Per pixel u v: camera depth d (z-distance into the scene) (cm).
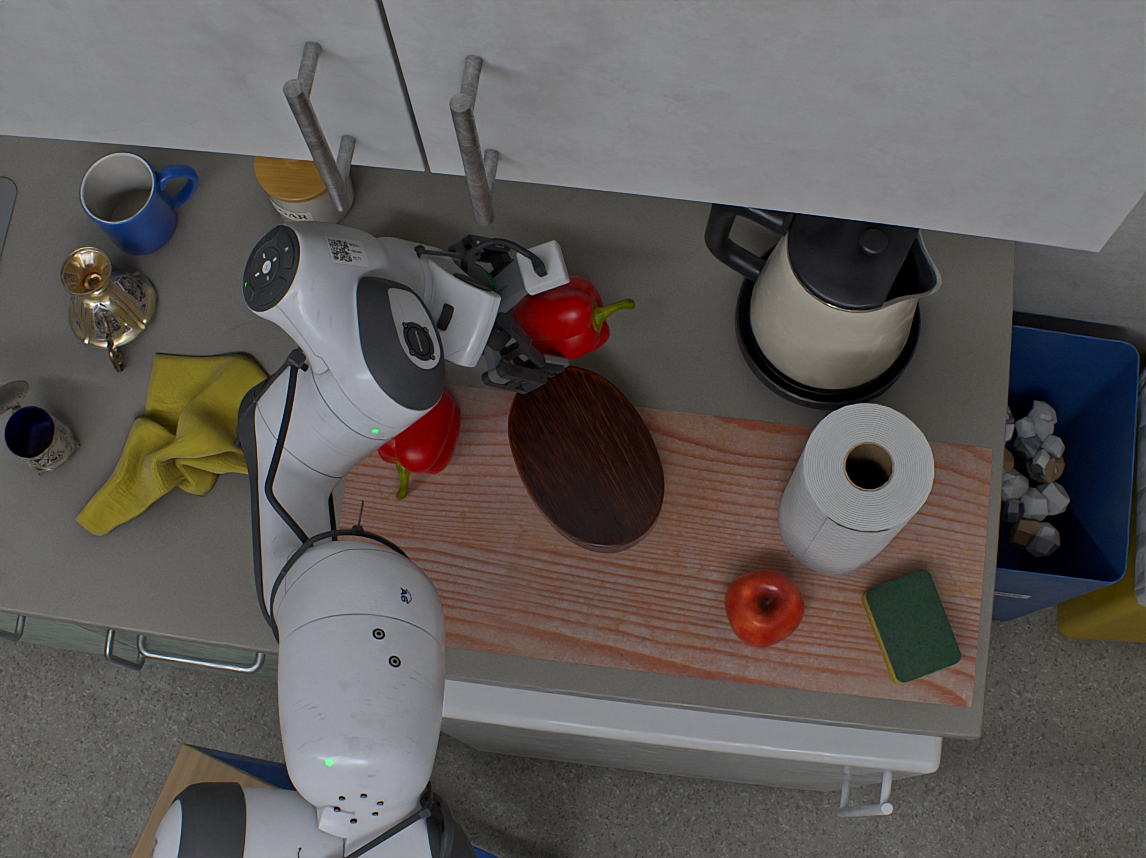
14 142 162.3
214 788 97.3
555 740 168.4
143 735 234.2
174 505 151.7
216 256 158.4
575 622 148.3
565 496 145.4
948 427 152.9
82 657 237.4
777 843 229.3
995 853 228.3
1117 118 83.5
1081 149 87.9
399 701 96.8
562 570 149.6
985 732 233.1
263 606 110.2
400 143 100.0
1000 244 157.9
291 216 155.0
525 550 150.2
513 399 147.9
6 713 235.1
